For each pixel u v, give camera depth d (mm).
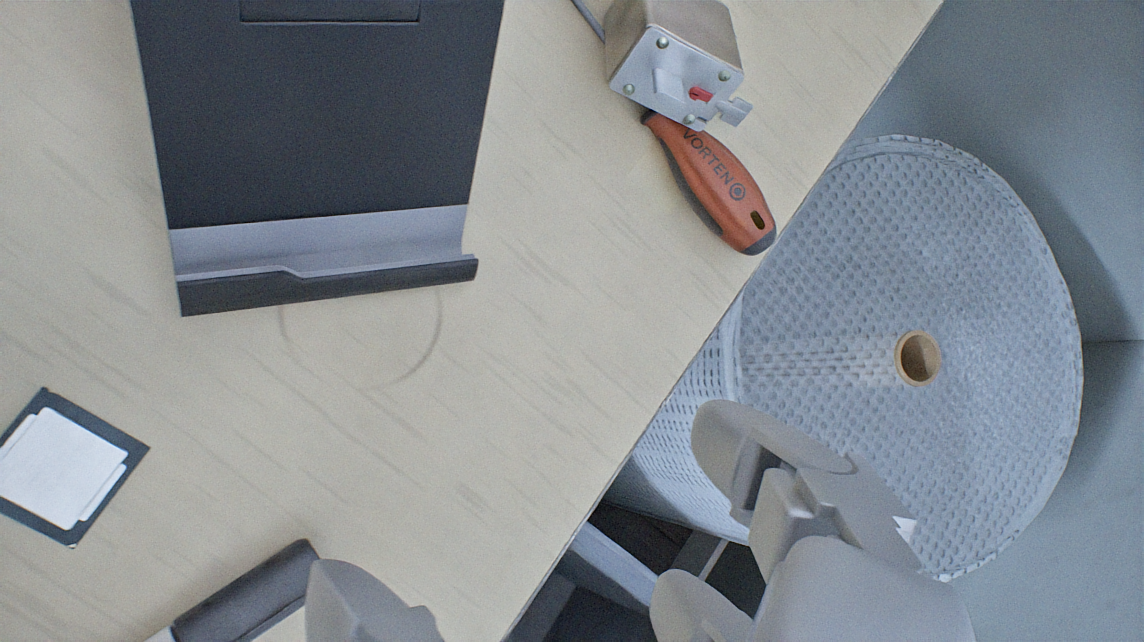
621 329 366
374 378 326
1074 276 941
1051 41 739
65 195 292
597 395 359
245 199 285
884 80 429
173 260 294
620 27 346
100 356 293
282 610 297
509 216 350
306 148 278
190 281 280
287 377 314
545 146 359
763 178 398
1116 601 783
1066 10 710
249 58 248
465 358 339
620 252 368
